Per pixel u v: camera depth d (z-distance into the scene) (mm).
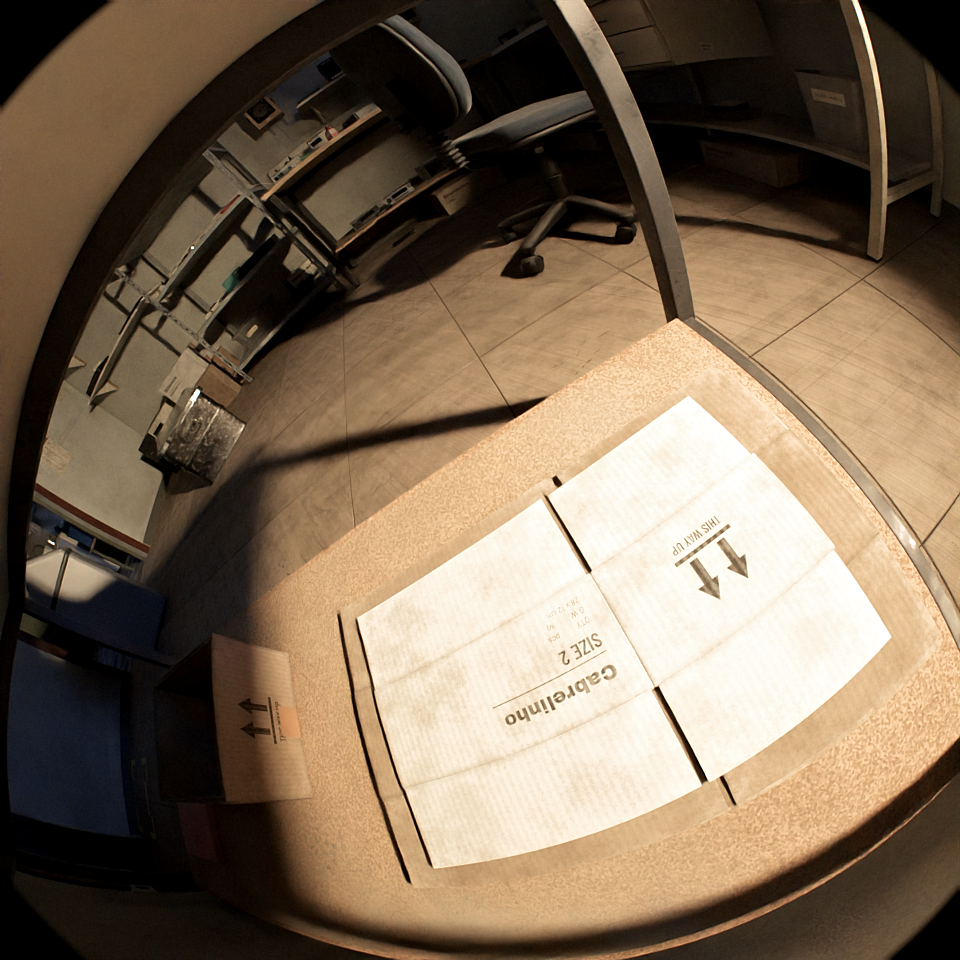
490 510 460
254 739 368
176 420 1465
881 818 98
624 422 422
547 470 446
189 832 420
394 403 1034
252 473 1384
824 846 120
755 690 218
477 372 912
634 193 327
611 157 1311
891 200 309
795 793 167
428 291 1316
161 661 745
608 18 445
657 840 197
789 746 184
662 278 421
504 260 1157
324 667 475
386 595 457
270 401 1679
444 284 1280
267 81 141
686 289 424
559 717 288
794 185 675
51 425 1502
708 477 318
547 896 212
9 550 306
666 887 173
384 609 436
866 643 178
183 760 432
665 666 266
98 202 132
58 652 1049
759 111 606
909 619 163
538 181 1492
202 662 456
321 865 313
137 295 1652
